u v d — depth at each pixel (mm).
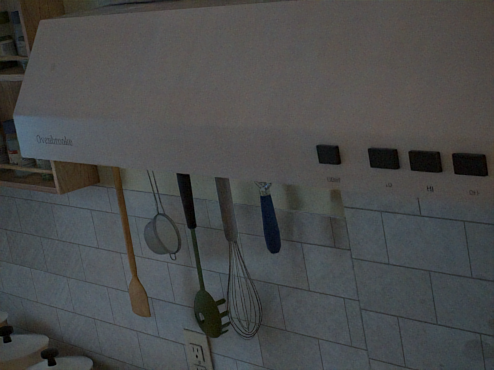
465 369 1701
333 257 1857
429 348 1746
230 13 1204
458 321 1686
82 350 2577
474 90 937
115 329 2442
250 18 1177
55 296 2606
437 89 966
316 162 1073
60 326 2626
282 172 1114
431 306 1720
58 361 2438
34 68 1479
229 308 1990
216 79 1192
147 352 2368
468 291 1656
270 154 1120
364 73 1035
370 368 1862
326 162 1056
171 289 2239
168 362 2317
